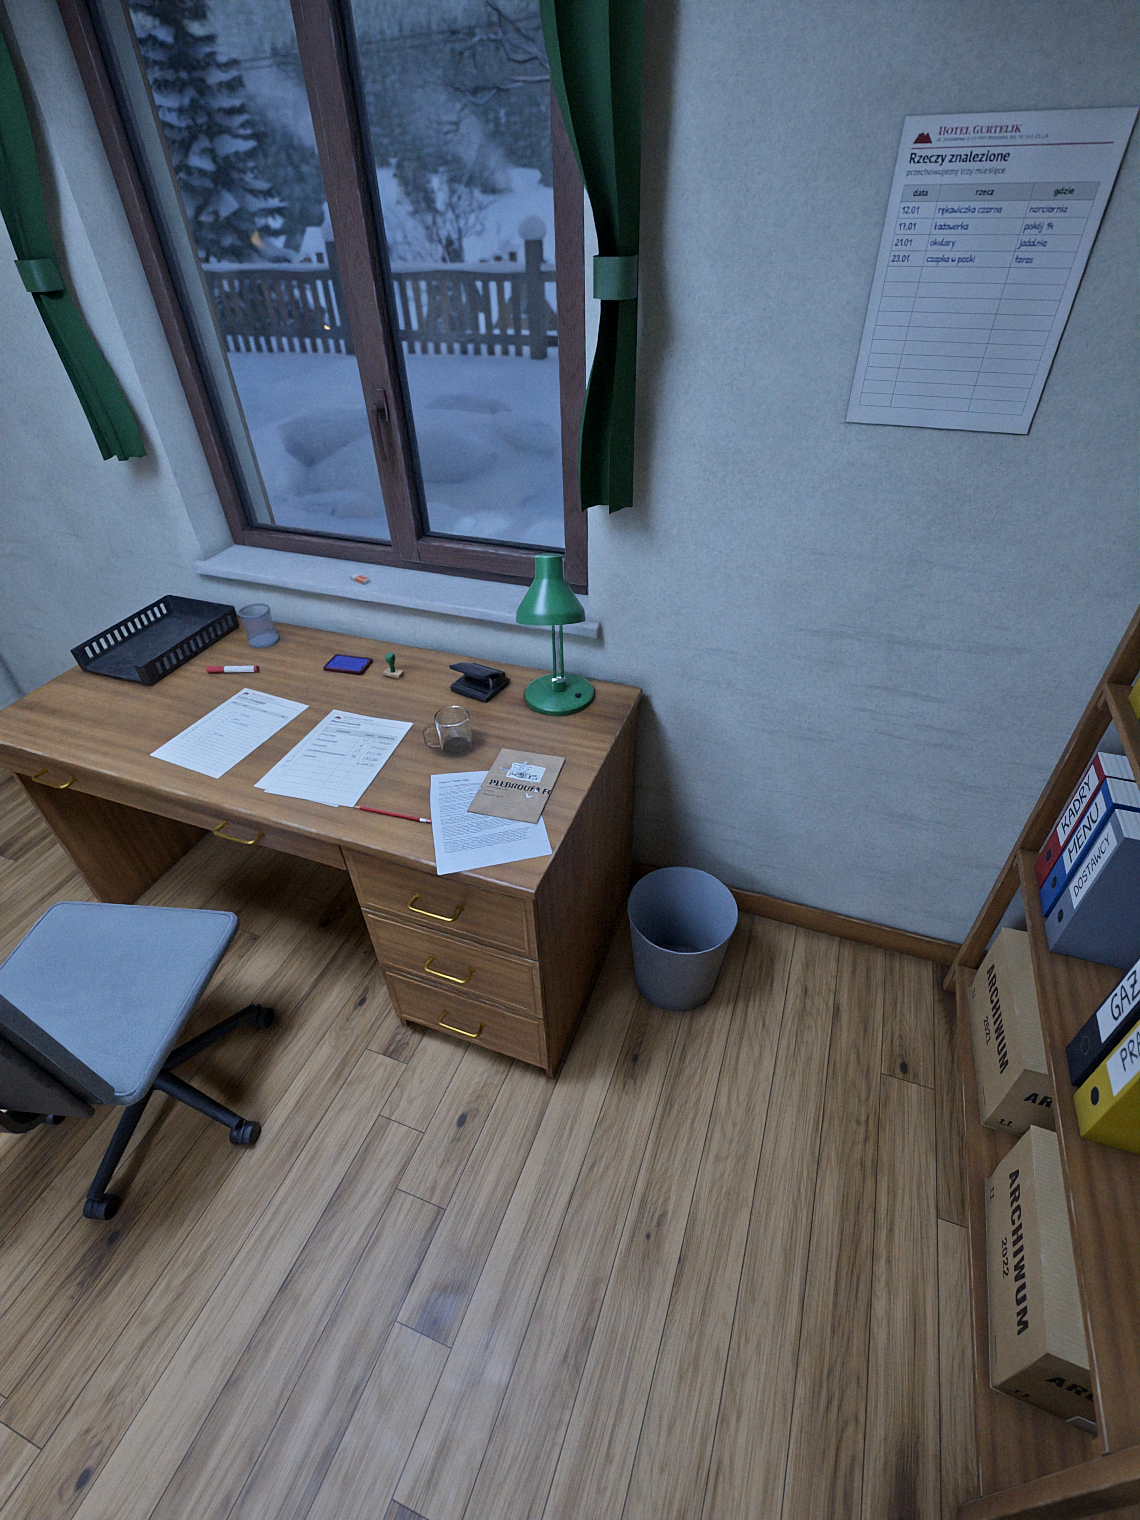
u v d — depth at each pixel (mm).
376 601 1907
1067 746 1425
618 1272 1449
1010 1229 1277
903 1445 1237
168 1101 1746
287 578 1979
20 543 2343
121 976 1498
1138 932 1272
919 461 1289
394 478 1815
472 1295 1425
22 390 1941
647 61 1092
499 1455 1241
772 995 1934
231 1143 1665
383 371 1654
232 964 2054
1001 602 1383
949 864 1798
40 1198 1580
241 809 1465
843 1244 1477
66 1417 1291
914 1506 1178
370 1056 1826
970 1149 1503
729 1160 1611
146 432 1877
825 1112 1688
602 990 1960
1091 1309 935
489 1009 1622
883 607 1470
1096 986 1308
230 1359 1353
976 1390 1203
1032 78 963
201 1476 1227
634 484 1500
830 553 1443
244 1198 1573
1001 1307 1236
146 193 1649
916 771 1672
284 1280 1451
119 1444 1261
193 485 1999
